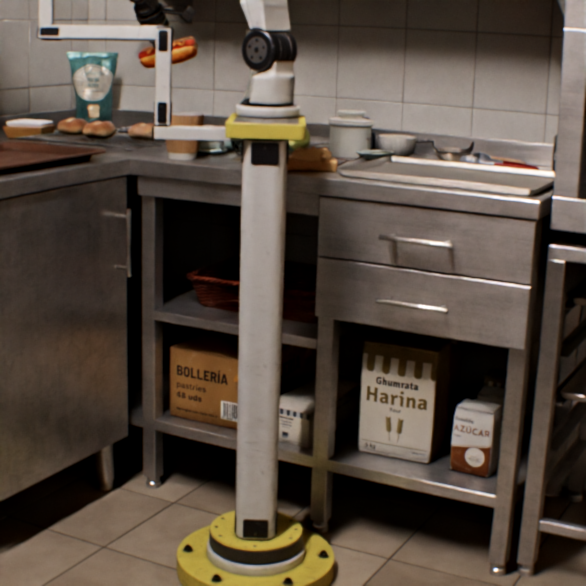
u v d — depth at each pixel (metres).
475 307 2.364
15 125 3.056
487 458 2.540
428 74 2.942
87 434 2.706
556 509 2.863
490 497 2.463
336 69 3.065
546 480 2.461
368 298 2.478
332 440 2.655
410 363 2.591
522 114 2.846
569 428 2.579
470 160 2.699
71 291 2.570
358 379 3.238
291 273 2.998
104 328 2.710
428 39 2.921
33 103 3.253
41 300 2.476
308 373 3.031
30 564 2.473
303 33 3.087
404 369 2.598
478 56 2.867
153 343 2.813
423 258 2.396
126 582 2.417
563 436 2.527
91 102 3.269
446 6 2.878
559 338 2.357
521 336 2.328
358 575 2.491
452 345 2.850
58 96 3.352
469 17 2.855
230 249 3.349
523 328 2.323
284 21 2.306
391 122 3.022
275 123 2.182
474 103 2.900
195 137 2.287
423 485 2.537
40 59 3.248
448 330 2.404
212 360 2.801
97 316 2.677
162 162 2.650
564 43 2.205
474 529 2.740
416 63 2.951
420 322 2.431
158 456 2.904
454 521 2.783
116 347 2.767
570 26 2.192
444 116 2.947
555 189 2.280
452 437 2.579
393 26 2.959
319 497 2.676
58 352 2.559
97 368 2.707
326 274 2.515
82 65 3.261
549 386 2.376
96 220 2.617
